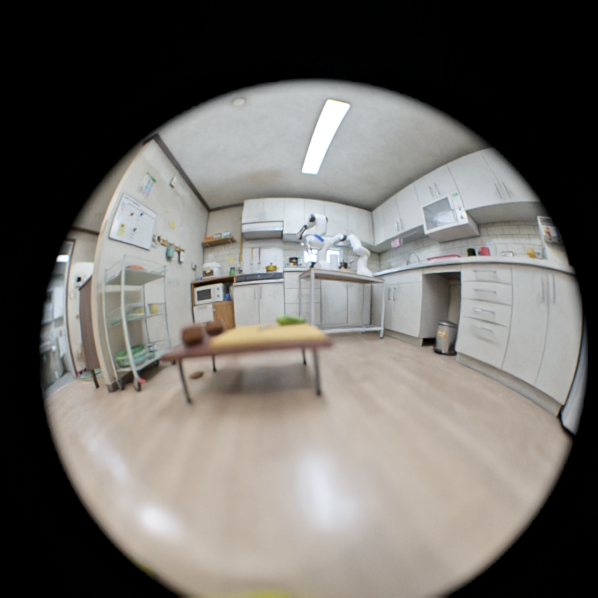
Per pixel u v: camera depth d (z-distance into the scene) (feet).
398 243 5.289
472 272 2.107
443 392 1.941
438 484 0.691
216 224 5.550
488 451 0.711
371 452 1.178
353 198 5.540
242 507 0.669
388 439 1.297
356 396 2.090
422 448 1.096
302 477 0.978
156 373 2.590
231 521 0.541
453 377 2.372
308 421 1.635
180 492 0.601
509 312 1.382
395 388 2.225
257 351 1.631
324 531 0.554
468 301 2.457
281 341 1.707
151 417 1.279
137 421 1.104
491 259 1.415
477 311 2.253
